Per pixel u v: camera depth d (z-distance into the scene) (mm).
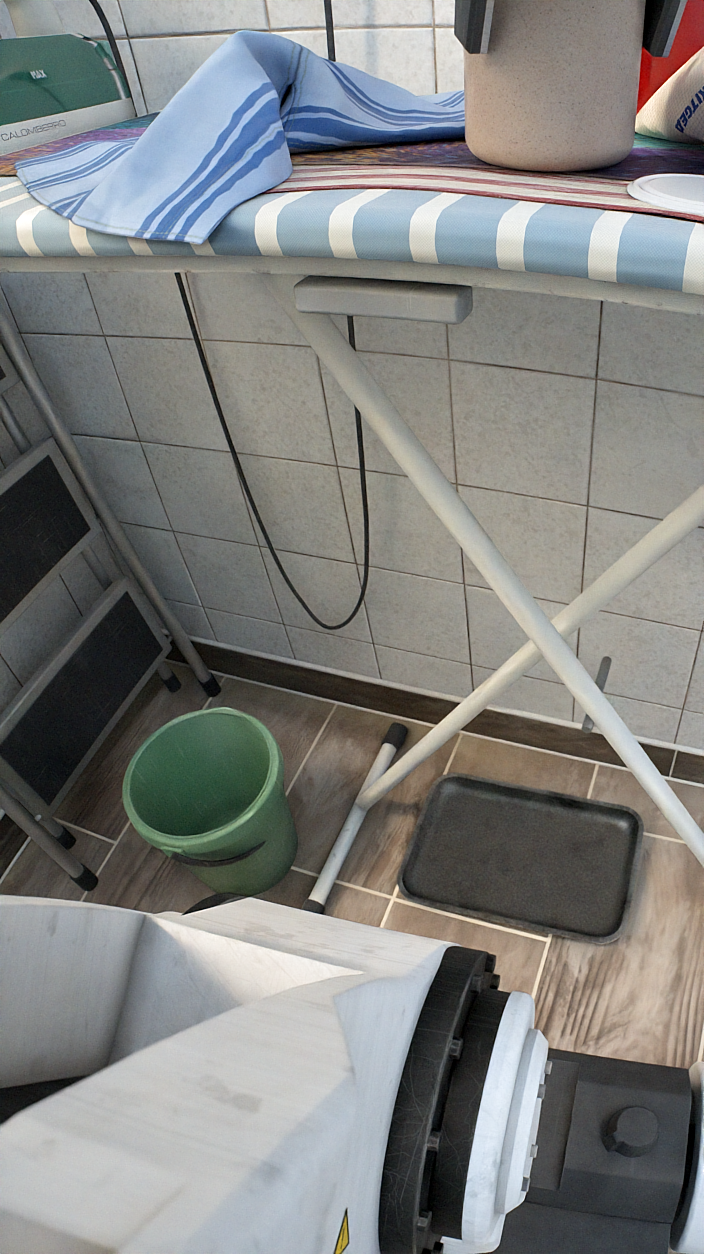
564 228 247
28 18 439
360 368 466
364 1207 206
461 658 1047
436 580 946
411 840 1004
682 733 1053
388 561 940
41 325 771
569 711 1077
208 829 1009
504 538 868
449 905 943
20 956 168
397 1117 233
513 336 678
